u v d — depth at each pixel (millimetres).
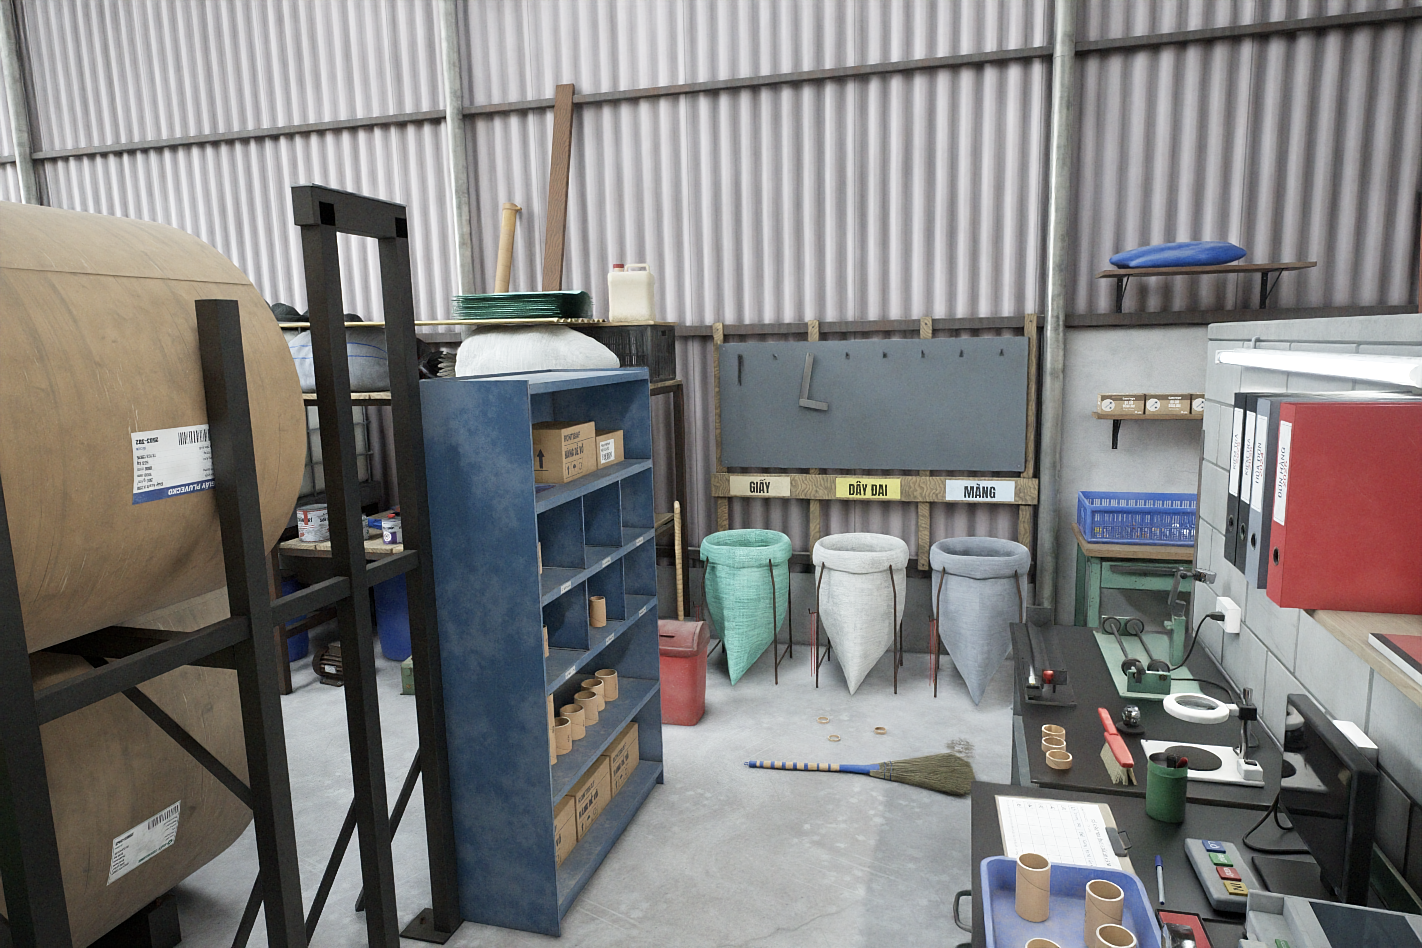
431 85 5457
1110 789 2027
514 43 5261
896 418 4909
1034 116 4583
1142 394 4432
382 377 4493
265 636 2020
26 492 1567
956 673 4852
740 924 2810
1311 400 1487
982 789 2036
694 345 5252
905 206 4831
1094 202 4582
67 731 2219
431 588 2645
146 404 1789
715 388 5178
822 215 4961
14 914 1534
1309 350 2074
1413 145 4165
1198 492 3037
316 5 5563
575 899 2953
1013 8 4529
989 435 4791
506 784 2733
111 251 1887
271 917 2106
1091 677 2680
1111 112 4479
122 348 1764
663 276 5261
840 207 4926
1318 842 1571
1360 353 1807
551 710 2906
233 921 2884
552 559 2946
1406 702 1592
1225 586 2705
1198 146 4413
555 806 3013
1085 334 4670
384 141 5598
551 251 5077
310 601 2171
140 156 6096
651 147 5140
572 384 2786
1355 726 1786
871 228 4886
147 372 1803
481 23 5314
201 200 6019
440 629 2708
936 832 3303
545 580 2795
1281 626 2224
